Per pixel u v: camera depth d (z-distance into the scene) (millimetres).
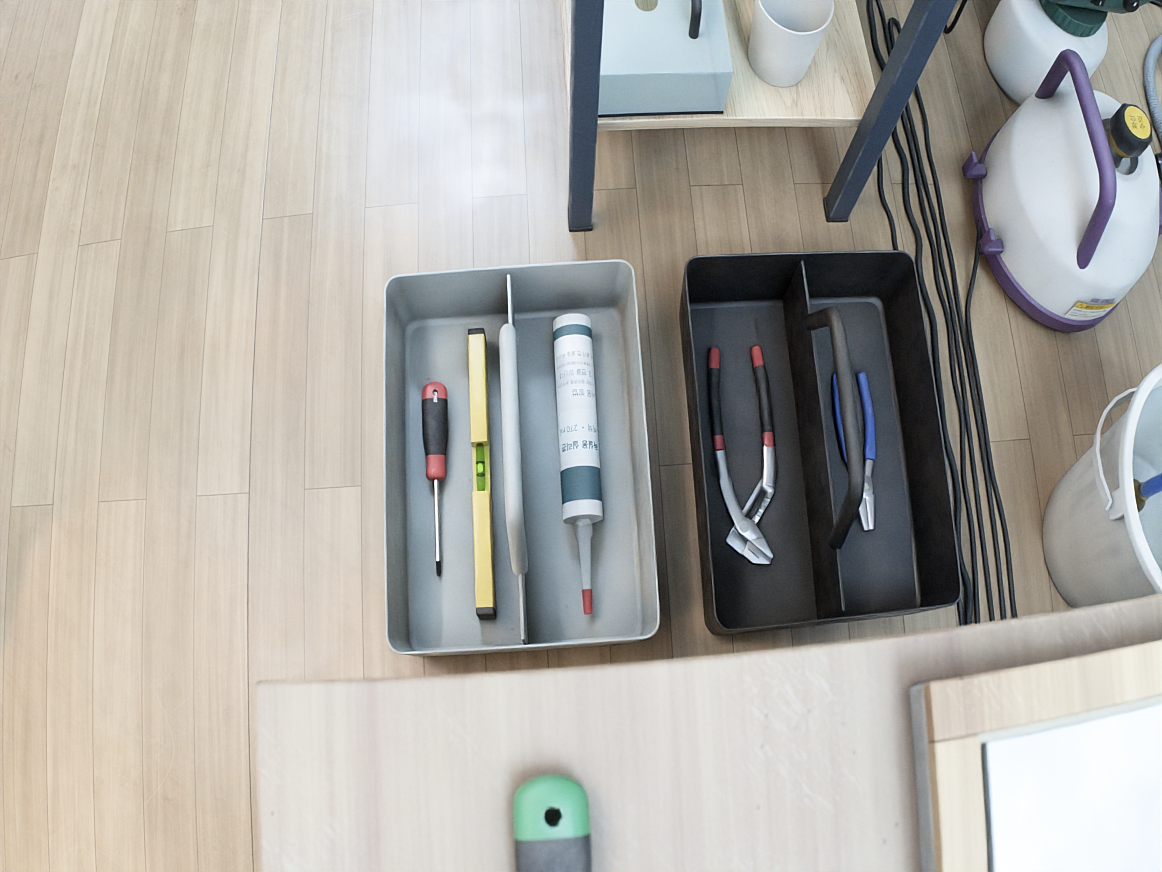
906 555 1085
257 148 1220
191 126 1231
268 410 1130
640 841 336
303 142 1222
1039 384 1141
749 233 1188
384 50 1258
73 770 1019
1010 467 1114
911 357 1082
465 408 1127
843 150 1221
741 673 351
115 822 1006
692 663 352
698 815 338
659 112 1019
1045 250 1034
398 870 332
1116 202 963
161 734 1033
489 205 1196
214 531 1093
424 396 1099
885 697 348
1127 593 900
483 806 339
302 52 1259
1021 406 1134
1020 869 307
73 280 1175
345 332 1154
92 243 1189
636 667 352
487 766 342
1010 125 1080
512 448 907
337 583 1079
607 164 1211
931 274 1177
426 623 1066
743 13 1062
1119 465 846
